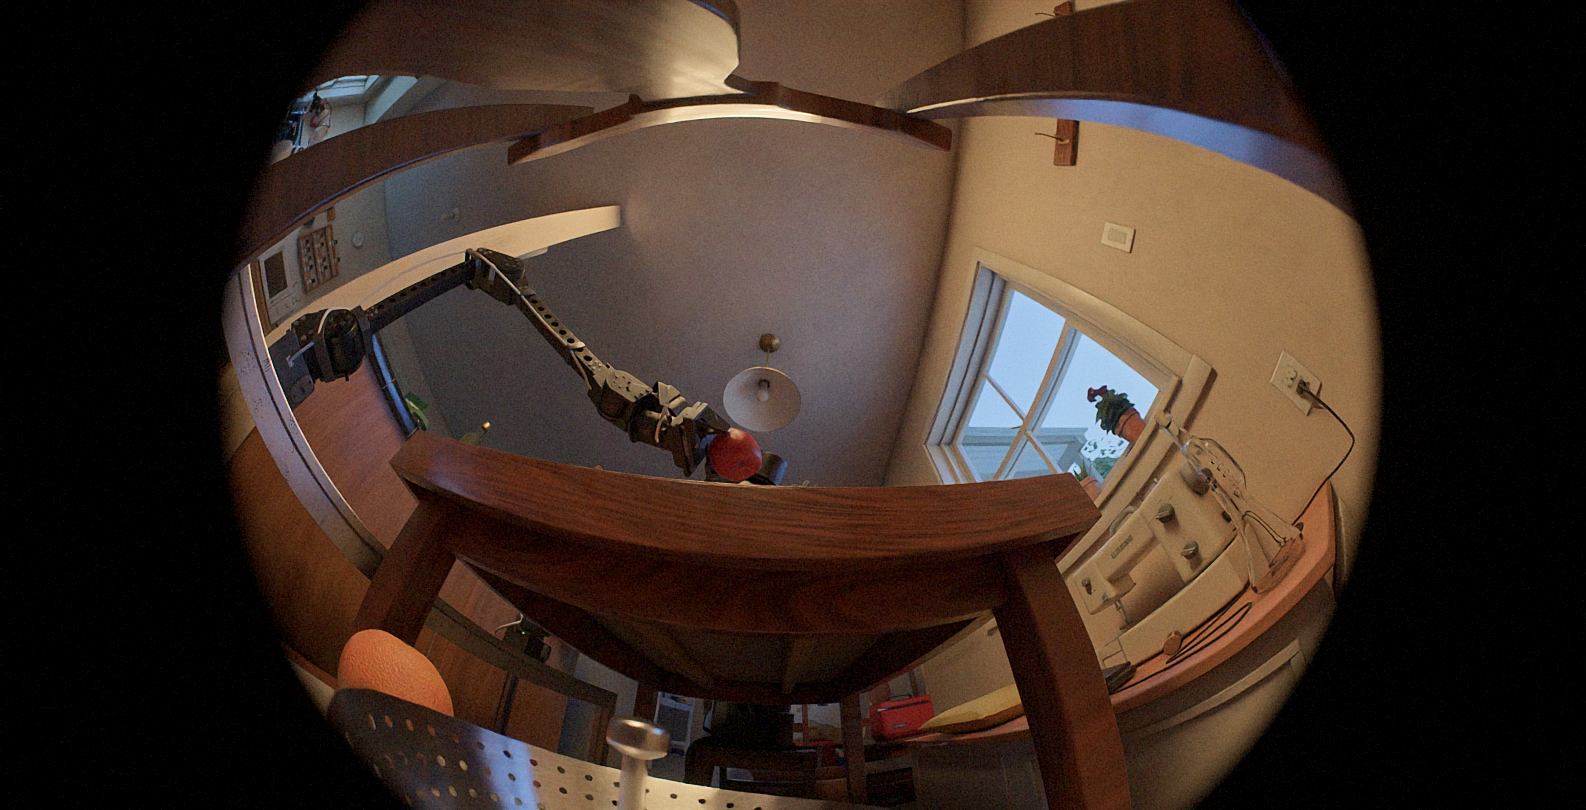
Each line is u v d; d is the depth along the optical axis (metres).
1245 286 0.204
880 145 1.376
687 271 1.709
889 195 1.518
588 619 0.459
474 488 0.208
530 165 1.258
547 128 0.194
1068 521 0.233
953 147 1.356
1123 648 0.269
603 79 0.103
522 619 0.480
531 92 0.996
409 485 0.208
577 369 0.503
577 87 0.103
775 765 0.581
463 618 0.229
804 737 0.858
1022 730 0.252
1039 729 0.124
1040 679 0.157
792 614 0.237
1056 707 0.123
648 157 1.358
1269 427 0.156
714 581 0.258
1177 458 0.394
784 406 1.525
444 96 0.749
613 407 0.498
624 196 1.456
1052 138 0.704
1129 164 0.442
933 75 0.138
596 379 0.489
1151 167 0.375
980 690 0.842
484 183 1.239
